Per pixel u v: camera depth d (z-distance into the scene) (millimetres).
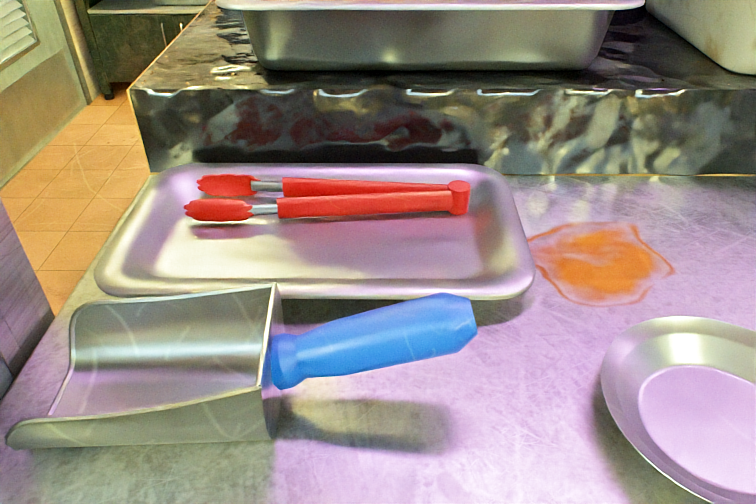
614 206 489
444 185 470
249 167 505
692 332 348
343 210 464
